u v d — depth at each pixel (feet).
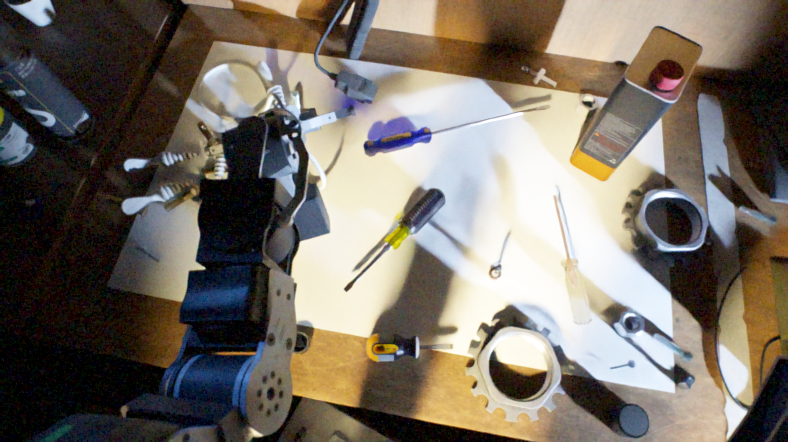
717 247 2.161
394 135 2.289
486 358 1.881
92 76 2.547
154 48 2.669
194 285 1.215
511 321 2.016
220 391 1.080
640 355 1.960
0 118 2.116
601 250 2.146
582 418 1.869
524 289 2.072
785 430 0.912
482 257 2.131
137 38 2.657
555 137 2.388
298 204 1.262
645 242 2.139
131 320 2.017
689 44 1.827
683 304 2.055
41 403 4.192
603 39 2.467
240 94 2.488
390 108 2.454
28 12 2.563
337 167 2.313
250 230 1.194
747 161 2.349
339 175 2.295
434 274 2.098
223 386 1.083
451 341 1.982
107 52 2.616
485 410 1.881
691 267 2.123
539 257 2.132
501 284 2.081
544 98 2.486
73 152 2.353
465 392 1.908
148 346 1.974
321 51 2.617
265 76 2.434
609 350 1.968
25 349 4.383
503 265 2.116
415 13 2.544
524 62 2.593
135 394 4.234
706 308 2.048
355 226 2.189
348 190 2.263
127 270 2.098
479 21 2.514
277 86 2.415
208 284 1.198
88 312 2.029
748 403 1.888
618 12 2.299
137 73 2.562
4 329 1.996
